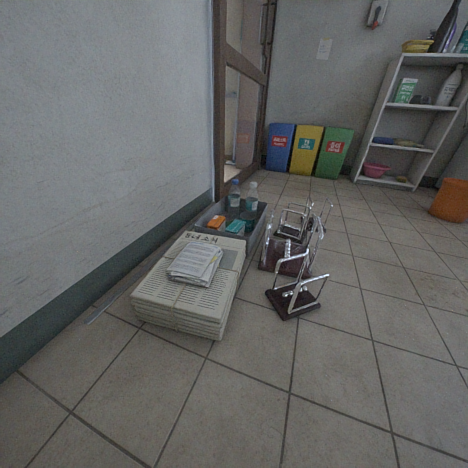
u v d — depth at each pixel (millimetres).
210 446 318
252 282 651
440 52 1137
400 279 681
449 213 1091
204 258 552
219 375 414
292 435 333
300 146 1690
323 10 1359
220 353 454
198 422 345
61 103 367
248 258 756
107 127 470
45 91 339
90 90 410
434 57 1137
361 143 1703
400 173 1727
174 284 501
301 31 1467
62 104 369
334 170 1698
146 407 360
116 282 621
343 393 389
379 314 554
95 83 416
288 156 1783
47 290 427
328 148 1619
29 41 300
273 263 700
